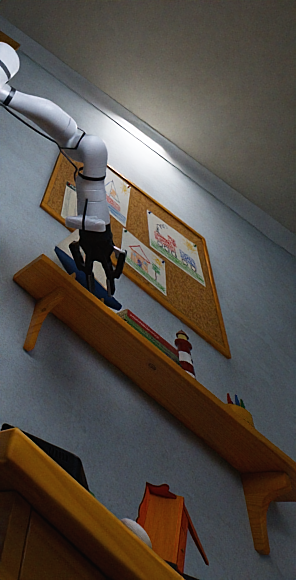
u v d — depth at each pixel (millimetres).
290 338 1346
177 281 1249
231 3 1619
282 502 857
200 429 856
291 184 1818
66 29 2001
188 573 665
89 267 737
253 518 784
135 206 1465
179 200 1710
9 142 1376
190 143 1957
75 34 1990
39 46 2102
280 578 735
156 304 1131
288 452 969
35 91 1802
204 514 752
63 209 1228
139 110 2007
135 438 797
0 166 1247
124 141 1887
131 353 853
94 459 726
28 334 840
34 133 1511
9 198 1153
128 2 1805
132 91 1980
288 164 1787
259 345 1230
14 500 261
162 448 810
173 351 878
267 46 1626
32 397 754
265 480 808
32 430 709
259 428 980
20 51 2082
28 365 798
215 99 1812
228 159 1904
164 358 821
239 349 1167
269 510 827
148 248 1303
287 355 1265
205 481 803
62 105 1836
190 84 1835
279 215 1906
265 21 1592
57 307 903
